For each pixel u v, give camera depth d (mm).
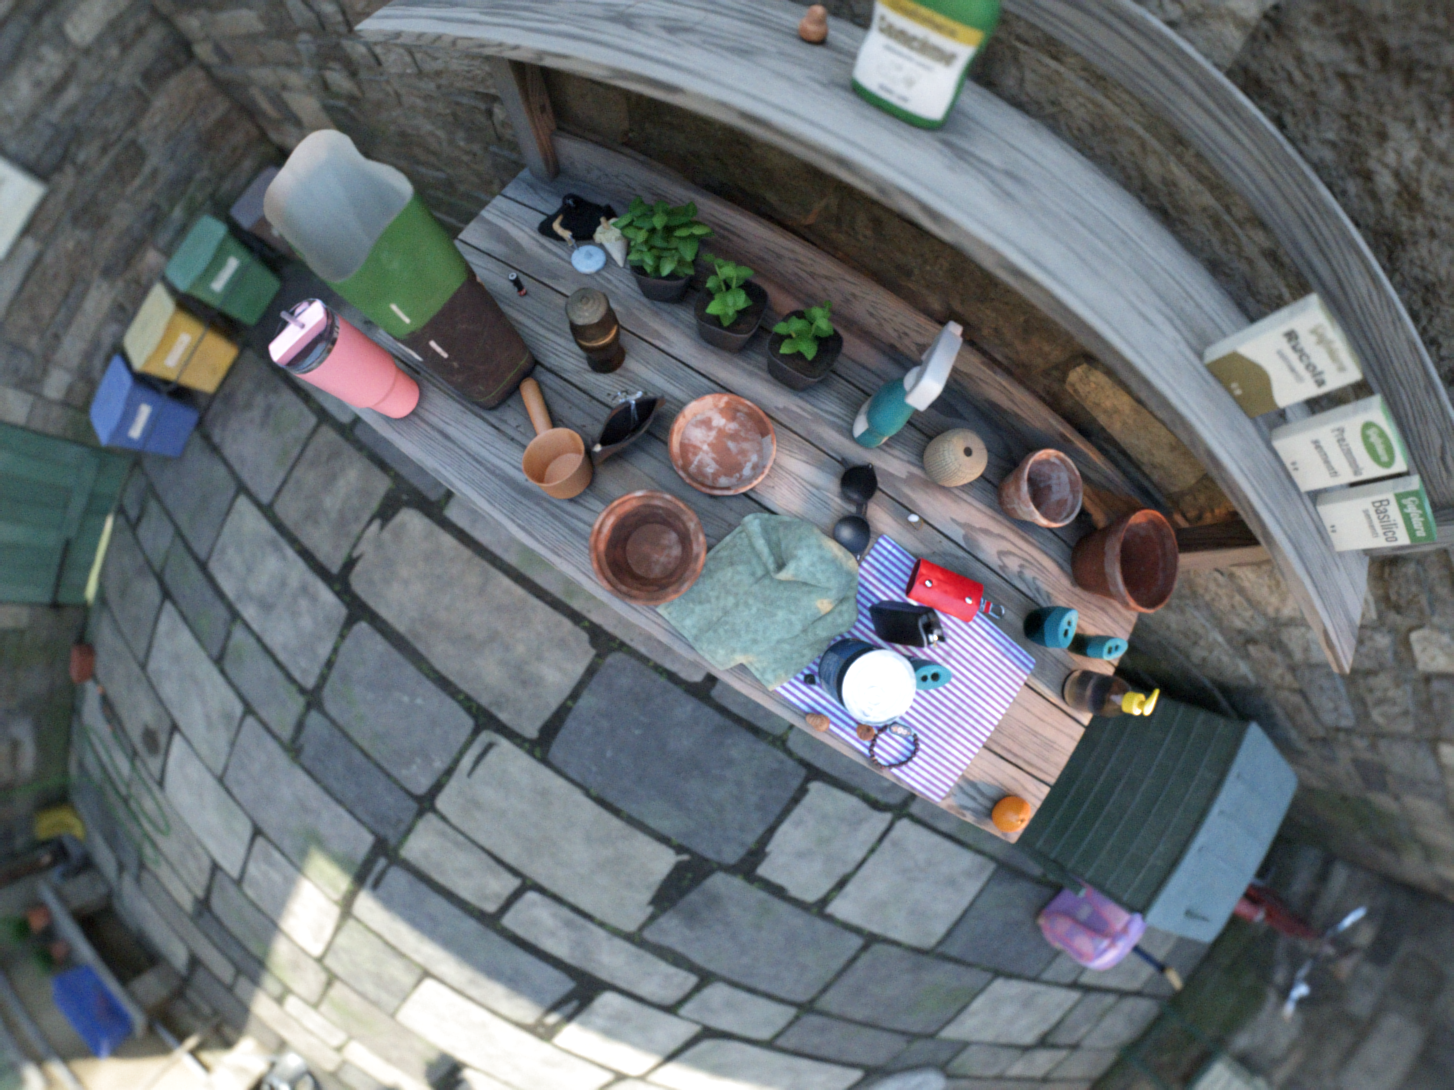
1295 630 455
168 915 1168
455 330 466
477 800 1368
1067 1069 1071
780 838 1359
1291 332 157
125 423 1153
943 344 447
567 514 640
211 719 1373
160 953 1098
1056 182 259
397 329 406
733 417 651
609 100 546
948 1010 1219
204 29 572
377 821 1345
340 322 455
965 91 271
